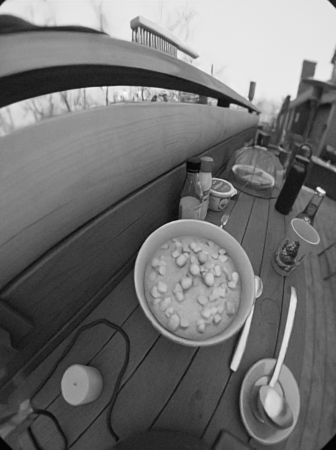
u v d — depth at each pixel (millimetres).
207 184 387
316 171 2379
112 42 111
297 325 216
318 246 1378
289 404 119
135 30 162
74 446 96
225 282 247
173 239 325
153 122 238
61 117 121
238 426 123
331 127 2886
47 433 97
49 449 80
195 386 176
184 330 193
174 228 332
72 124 135
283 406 118
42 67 75
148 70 165
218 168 688
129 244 305
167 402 165
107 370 191
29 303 146
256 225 452
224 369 190
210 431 125
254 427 111
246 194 606
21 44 52
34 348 161
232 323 193
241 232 431
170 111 262
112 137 186
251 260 352
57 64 83
